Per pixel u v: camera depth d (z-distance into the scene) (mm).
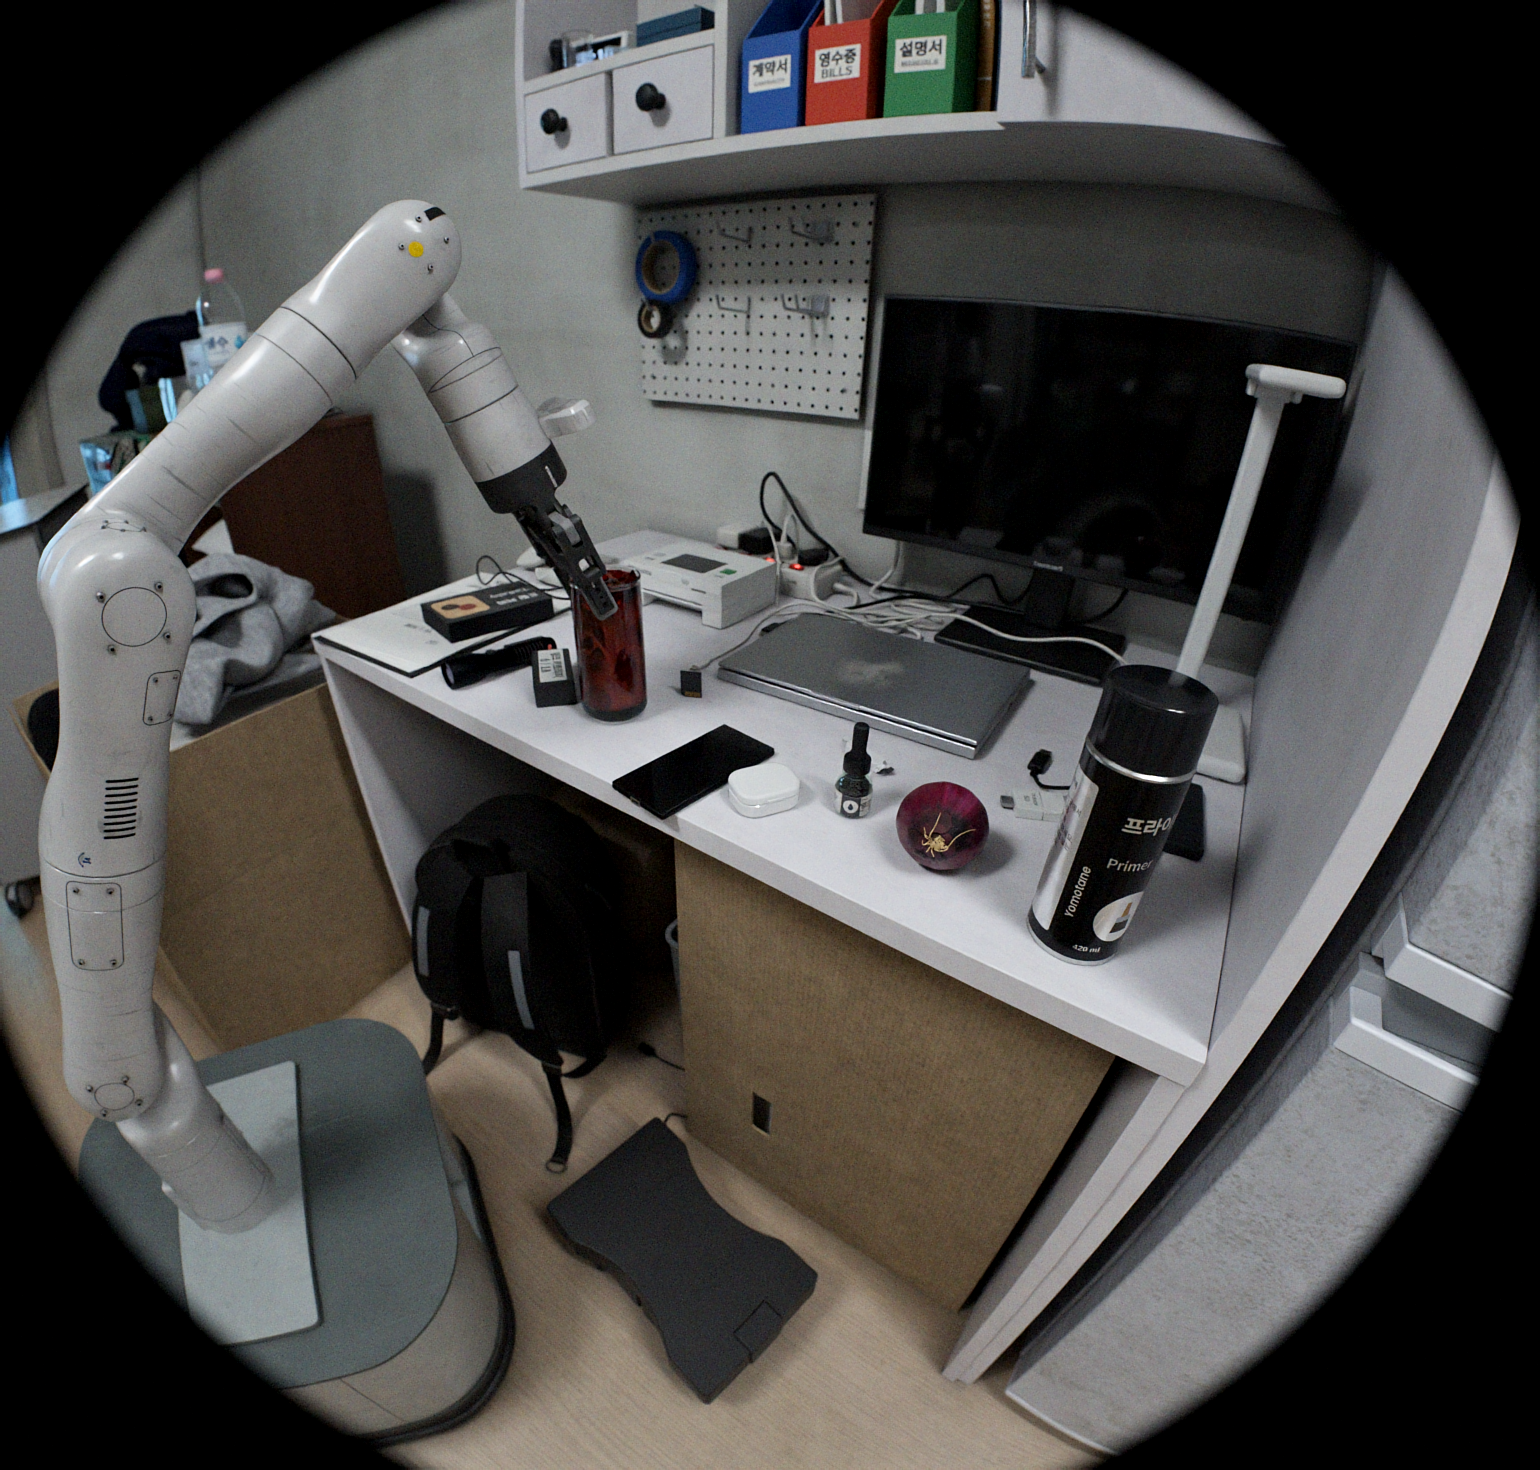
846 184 897
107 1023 473
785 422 1131
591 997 1113
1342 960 391
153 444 416
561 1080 1171
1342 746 364
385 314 449
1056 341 759
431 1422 691
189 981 980
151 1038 509
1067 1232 541
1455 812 302
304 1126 778
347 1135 774
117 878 443
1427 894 305
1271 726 631
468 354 498
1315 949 341
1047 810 600
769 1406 773
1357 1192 363
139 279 1919
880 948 651
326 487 1437
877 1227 883
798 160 773
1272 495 697
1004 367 804
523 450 549
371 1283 636
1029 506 859
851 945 673
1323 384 417
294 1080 819
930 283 911
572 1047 1196
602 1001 1144
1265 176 557
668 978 1368
